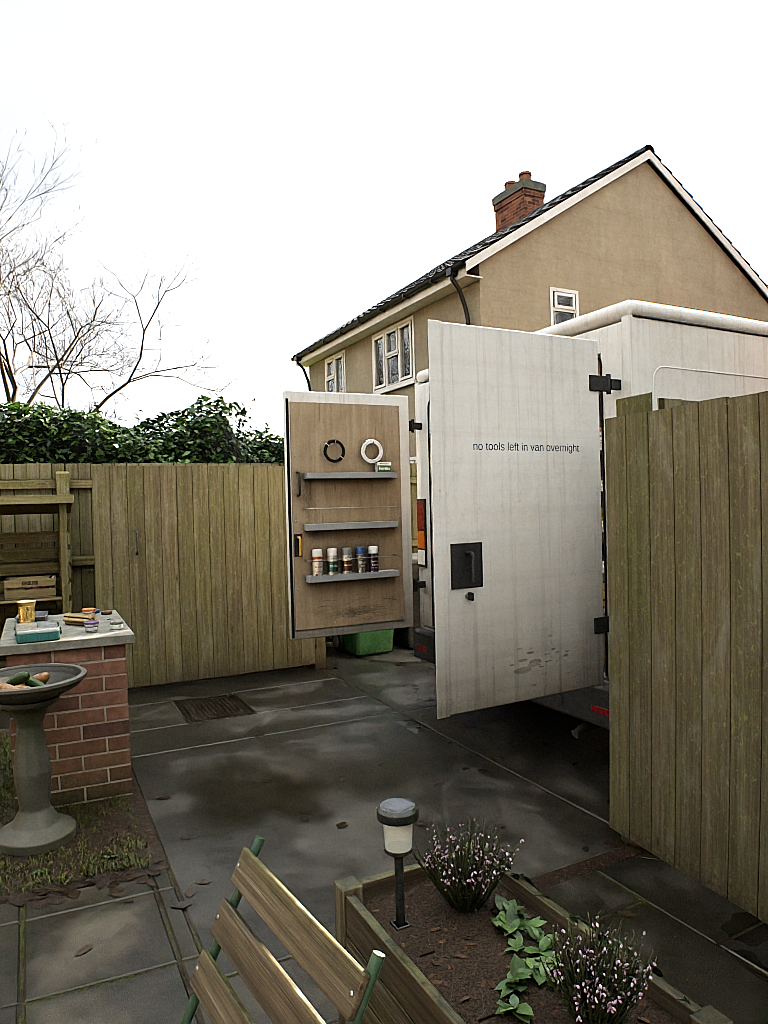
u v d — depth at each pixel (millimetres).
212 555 5483
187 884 2562
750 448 2140
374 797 3324
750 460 2142
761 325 3534
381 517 4612
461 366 2781
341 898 1468
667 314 3219
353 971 895
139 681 5234
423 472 4797
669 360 3219
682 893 2406
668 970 1997
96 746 3319
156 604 5292
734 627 2215
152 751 4002
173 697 5140
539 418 2965
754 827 2146
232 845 2867
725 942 2119
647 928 2211
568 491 3041
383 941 1303
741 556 2184
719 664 2275
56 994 1950
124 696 3379
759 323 3531
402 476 4688
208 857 2767
